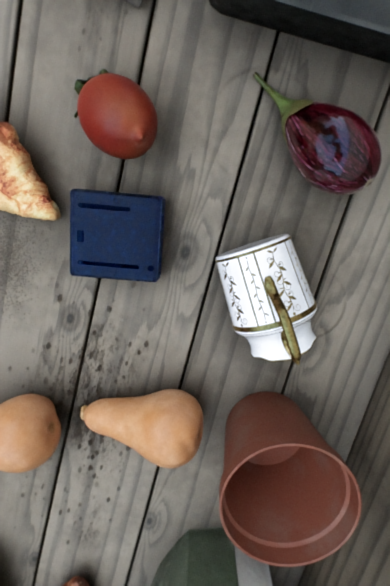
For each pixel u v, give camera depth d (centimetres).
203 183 31.4
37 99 30.0
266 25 28.2
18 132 30.6
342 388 35.7
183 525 39.4
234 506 30.8
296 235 32.4
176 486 38.4
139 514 39.2
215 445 37.3
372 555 30.6
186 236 32.5
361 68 29.4
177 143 30.7
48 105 30.1
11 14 28.6
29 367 35.5
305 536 30.1
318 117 25.7
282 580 41.0
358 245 32.6
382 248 32.6
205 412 36.4
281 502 33.3
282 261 26.5
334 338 34.6
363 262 32.9
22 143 30.8
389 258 32.8
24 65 29.5
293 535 30.5
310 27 26.3
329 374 35.4
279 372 35.4
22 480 38.3
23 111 30.3
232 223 32.2
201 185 31.5
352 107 30.0
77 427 36.7
